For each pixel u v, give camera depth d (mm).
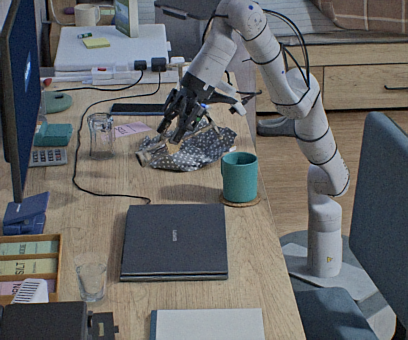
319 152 2900
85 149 2930
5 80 2002
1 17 3325
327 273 3170
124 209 2600
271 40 2572
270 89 2678
